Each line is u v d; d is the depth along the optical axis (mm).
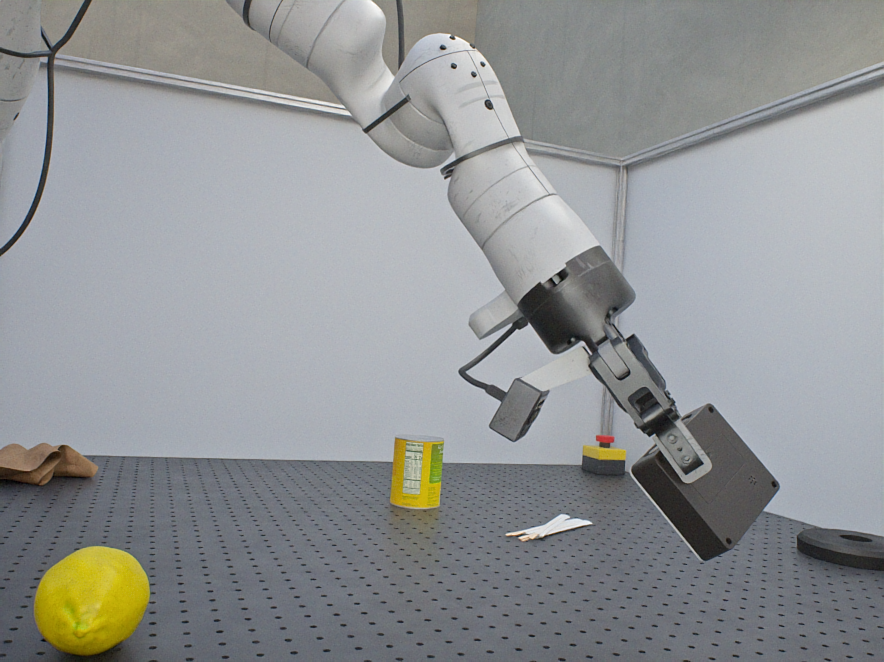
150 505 1018
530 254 530
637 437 1663
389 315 1587
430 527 1014
